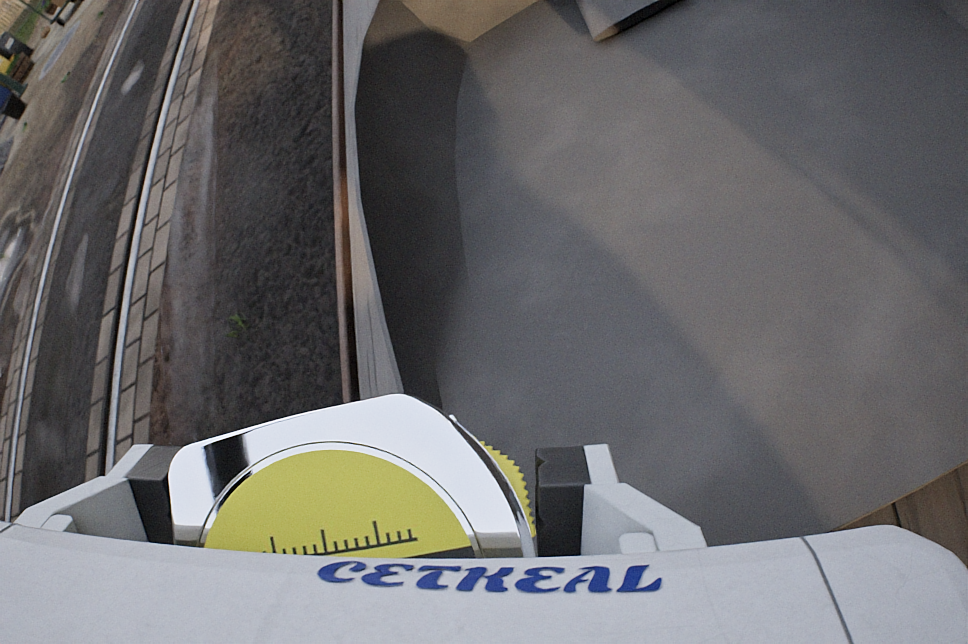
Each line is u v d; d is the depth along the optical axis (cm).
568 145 30.8
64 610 7.5
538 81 34.7
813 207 21.6
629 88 30.2
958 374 15.9
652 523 10.5
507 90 36.0
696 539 10.0
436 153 35.2
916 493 19.6
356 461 12.5
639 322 23.9
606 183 28.1
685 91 28.0
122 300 236.5
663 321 23.3
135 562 8.6
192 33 306.0
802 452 18.2
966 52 19.6
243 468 12.4
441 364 27.1
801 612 7.1
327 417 12.6
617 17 32.0
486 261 30.1
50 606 7.5
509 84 36.2
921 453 15.8
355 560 8.9
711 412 20.6
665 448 21.0
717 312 22.2
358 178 29.3
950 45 20.2
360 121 31.6
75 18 628.4
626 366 23.4
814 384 18.9
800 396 19.0
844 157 21.6
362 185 29.2
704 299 22.7
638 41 31.6
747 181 23.8
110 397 216.7
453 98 38.4
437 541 12.2
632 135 28.6
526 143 32.6
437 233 31.6
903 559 7.6
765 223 22.5
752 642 6.8
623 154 28.4
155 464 13.1
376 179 30.5
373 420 12.6
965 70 19.4
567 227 28.2
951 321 16.7
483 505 12.3
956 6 20.1
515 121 34.1
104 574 8.3
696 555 8.5
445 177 34.3
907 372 17.1
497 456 12.9
